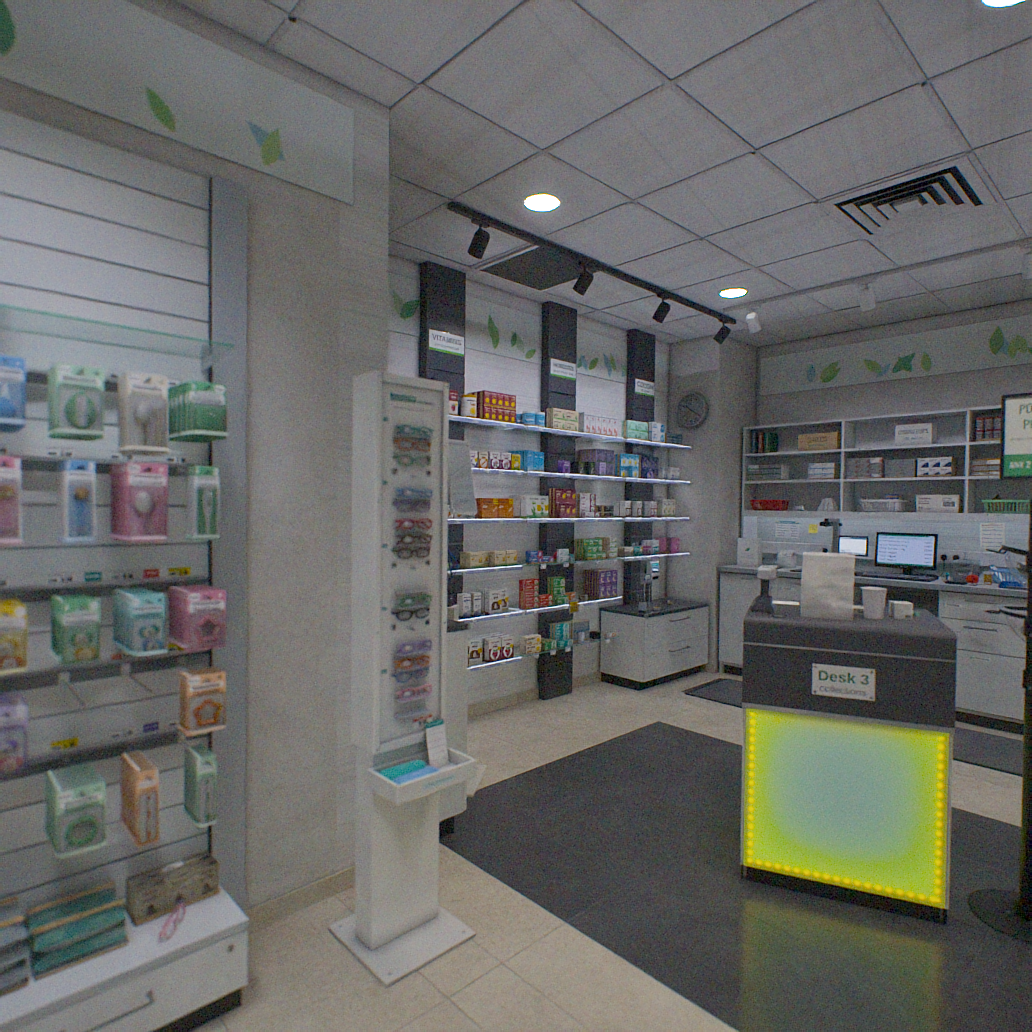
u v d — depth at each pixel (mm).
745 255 3823
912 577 4597
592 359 5143
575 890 2397
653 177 2932
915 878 2245
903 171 2914
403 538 2058
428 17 1986
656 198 3131
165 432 1681
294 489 2222
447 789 2769
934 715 2208
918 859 2241
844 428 5184
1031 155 2718
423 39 2080
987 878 2505
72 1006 1509
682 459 5792
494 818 2943
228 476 2009
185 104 1955
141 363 1868
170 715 1941
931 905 2228
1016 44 2071
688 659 5389
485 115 2482
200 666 1997
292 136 2184
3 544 1459
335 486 2327
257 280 2120
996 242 3599
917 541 4853
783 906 2314
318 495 2283
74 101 1764
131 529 1633
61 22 1741
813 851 2372
